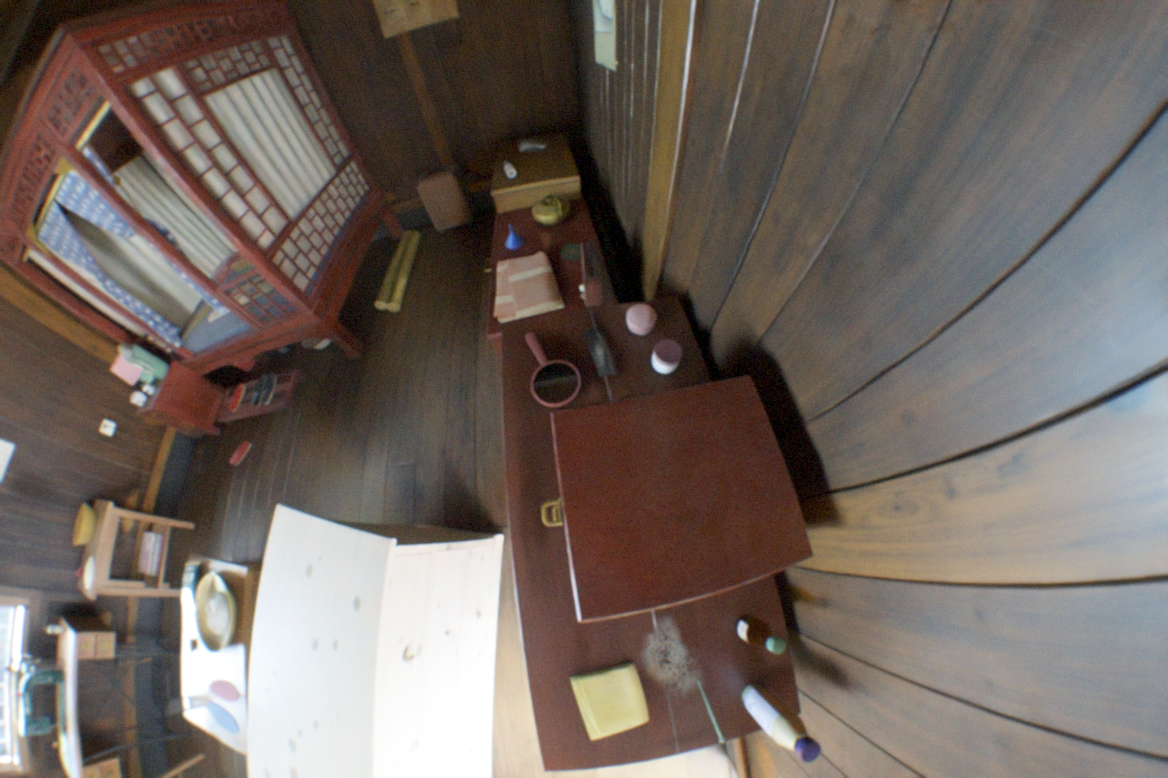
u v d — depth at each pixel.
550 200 1.281
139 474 0.948
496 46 1.387
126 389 0.942
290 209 1.186
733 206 0.470
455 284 2.011
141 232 0.556
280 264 1.113
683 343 0.706
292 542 0.500
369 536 0.516
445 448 1.412
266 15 0.633
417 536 0.798
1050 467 0.078
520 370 0.700
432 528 1.138
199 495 1.259
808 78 0.222
